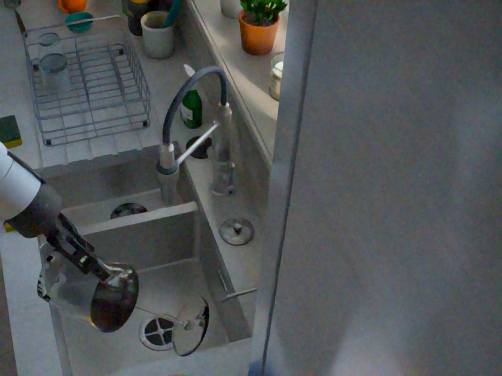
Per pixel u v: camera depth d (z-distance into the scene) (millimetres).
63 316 1695
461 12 143
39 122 1744
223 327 1703
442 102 159
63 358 1485
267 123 1562
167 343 1664
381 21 178
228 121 1523
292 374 338
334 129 225
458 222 163
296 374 331
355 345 246
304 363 314
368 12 184
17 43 2066
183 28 2046
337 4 202
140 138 1810
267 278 346
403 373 210
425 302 187
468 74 146
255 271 1545
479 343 163
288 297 317
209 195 1689
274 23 1698
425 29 158
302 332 307
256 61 1714
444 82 156
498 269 150
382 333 220
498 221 146
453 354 177
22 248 1547
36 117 1664
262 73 1683
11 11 2184
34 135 1805
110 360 1622
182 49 2079
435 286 180
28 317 1426
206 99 1928
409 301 197
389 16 174
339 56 209
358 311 237
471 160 152
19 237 1568
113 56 1888
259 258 1570
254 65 1703
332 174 234
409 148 179
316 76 230
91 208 1860
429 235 178
